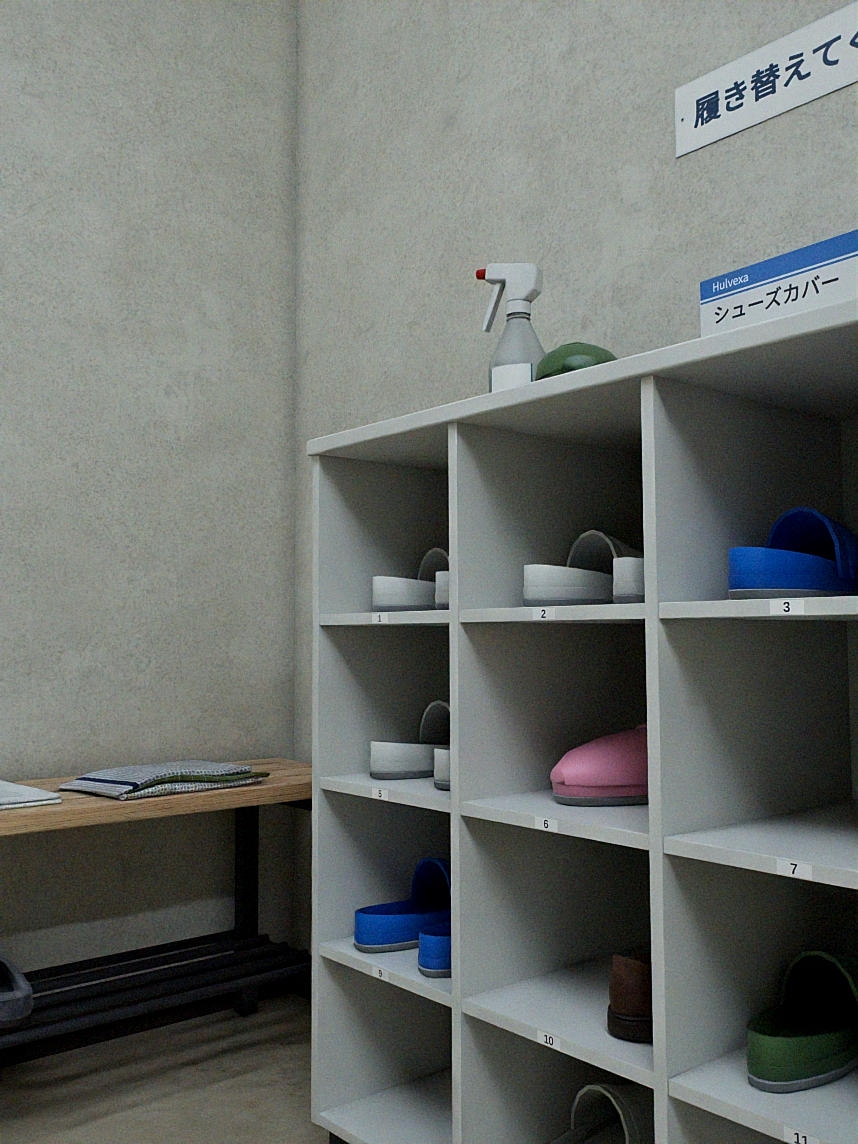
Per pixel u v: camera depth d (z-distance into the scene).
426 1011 1.404
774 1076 0.866
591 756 1.085
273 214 2.005
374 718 1.375
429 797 1.152
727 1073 0.909
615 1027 0.985
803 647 1.074
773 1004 1.006
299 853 1.942
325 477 1.346
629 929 1.277
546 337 1.510
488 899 1.132
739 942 0.976
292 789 1.591
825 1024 0.973
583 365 1.082
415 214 1.753
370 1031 1.344
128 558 1.780
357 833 1.348
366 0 1.886
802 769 1.060
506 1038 1.138
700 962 0.937
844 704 1.120
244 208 1.964
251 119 1.984
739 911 0.979
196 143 1.906
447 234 1.688
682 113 1.338
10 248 1.681
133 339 1.807
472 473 1.151
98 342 1.767
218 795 1.511
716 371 0.929
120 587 1.768
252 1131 1.391
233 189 1.951
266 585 1.950
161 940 1.781
